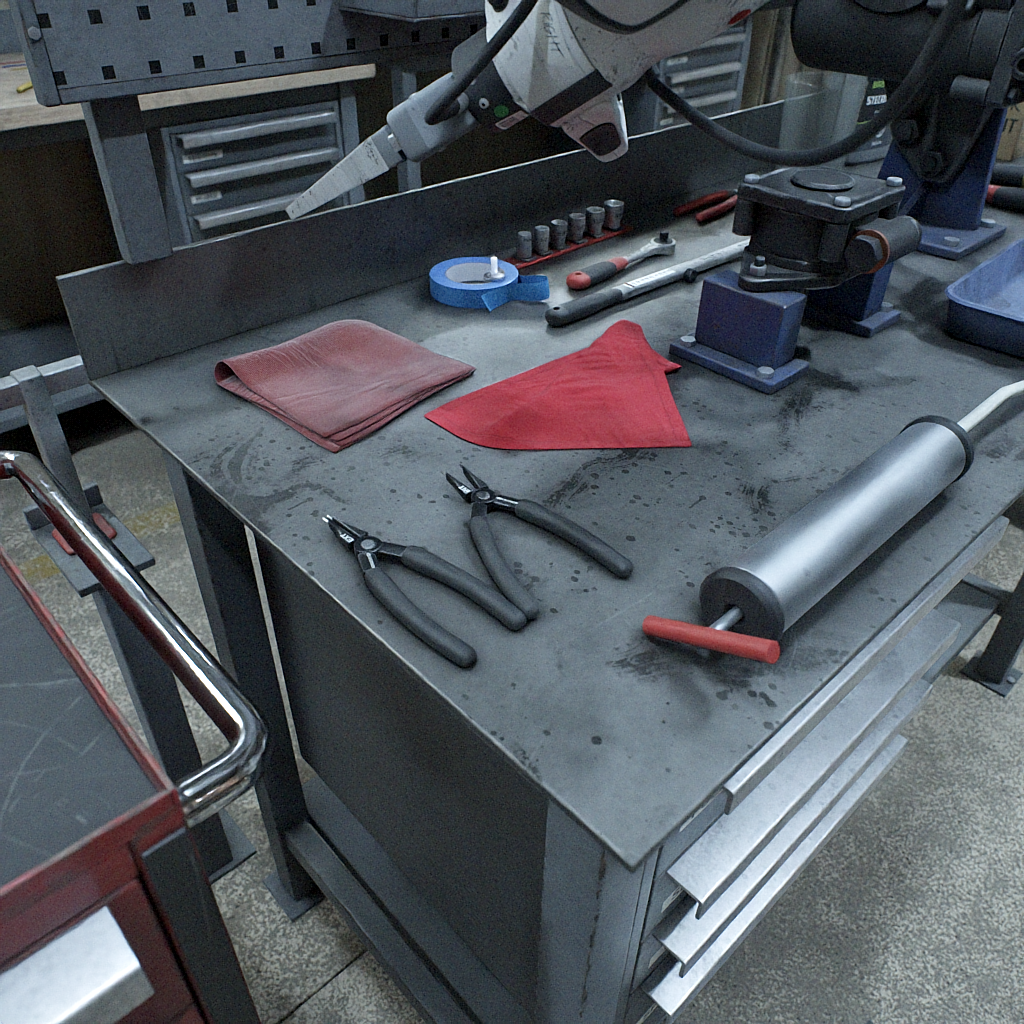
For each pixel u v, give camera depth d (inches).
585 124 20.79
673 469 27.11
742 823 26.39
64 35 24.97
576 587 22.54
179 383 31.44
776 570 20.07
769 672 20.17
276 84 82.68
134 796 14.00
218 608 37.31
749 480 26.65
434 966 42.05
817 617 21.70
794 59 187.17
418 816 35.27
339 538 23.81
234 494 25.81
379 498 25.70
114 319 31.14
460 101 20.04
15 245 98.83
